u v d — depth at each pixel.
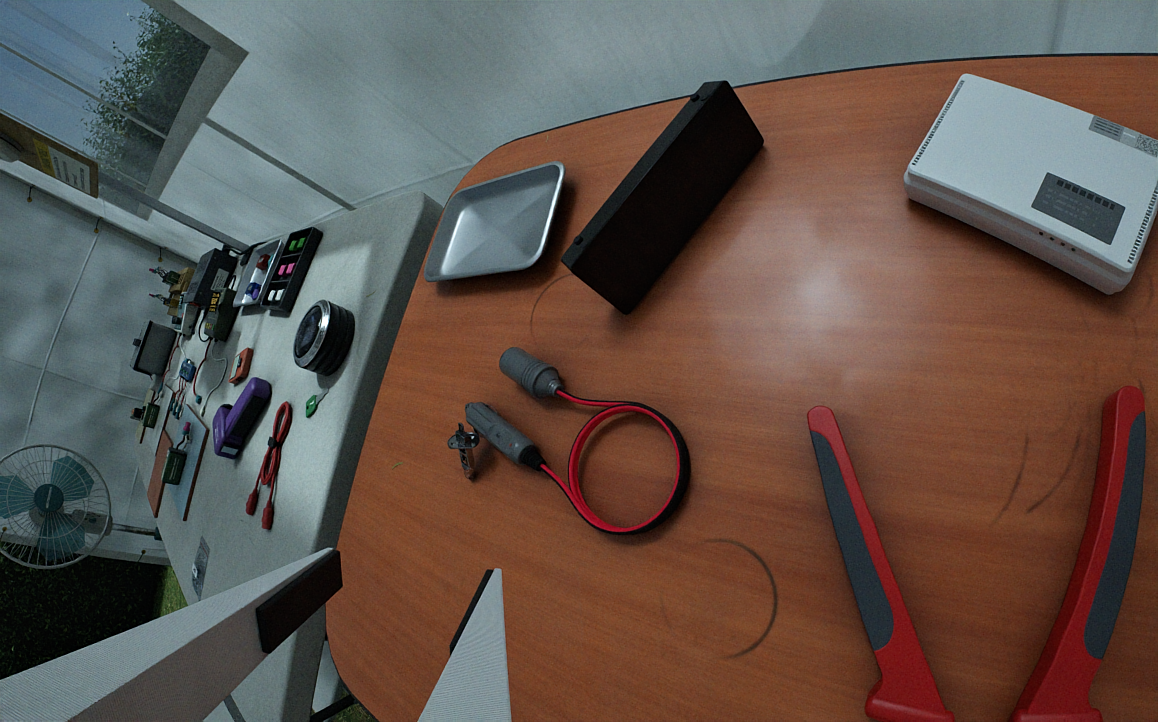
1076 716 0.115
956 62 0.245
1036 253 0.190
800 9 0.286
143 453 1.271
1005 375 0.191
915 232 0.237
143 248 1.501
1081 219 0.163
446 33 0.393
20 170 0.966
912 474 0.204
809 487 0.231
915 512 0.198
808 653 0.202
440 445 0.396
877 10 0.262
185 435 0.858
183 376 1.061
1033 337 0.187
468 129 0.541
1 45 0.407
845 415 0.232
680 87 0.401
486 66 0.430
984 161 0.198
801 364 0.254
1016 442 0.180
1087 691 0.117
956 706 0.156
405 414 0.437
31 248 1.142
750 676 0.213
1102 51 0.203
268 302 0.774
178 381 1.155
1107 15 0.180
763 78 0.362
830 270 0.261
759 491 0.245
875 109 0.272
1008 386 0.189
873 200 0.257
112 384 1.440
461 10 0.363
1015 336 0.192
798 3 0.282
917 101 0.256
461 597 0.331
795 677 0.201
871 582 0.185
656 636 0.247
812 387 0.247
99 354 1.391
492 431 0.340
